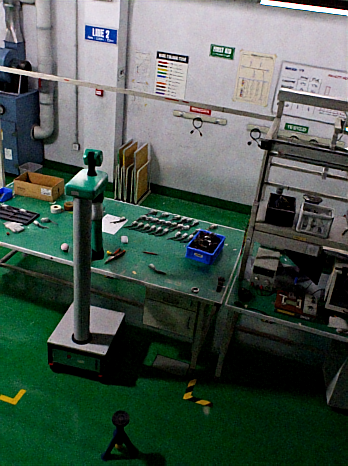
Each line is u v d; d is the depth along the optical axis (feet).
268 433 11.052
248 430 11.067
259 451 10.609
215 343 13.531
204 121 19.704
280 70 17.859
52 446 10.191
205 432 10.898
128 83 19.974
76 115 21.335
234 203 20.929
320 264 11.402
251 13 17.321
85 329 11.450
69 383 11.730
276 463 10.391
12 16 19.499
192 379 12.255
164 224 13.870
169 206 20.897
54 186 14.317
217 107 11.424
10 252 15.501
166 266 12.036
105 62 18.944
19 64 19.742
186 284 11.443
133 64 19.538
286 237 10.970
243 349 13.435
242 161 19.981
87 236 10.165
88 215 9.927
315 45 17.150
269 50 17.699
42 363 12.206
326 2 13.237
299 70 17.655
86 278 10.706
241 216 20.771
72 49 20.057
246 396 11.951
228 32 17.856
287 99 10.519
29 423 10.626
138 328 13.747
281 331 14.290
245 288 11.411
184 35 18.396
